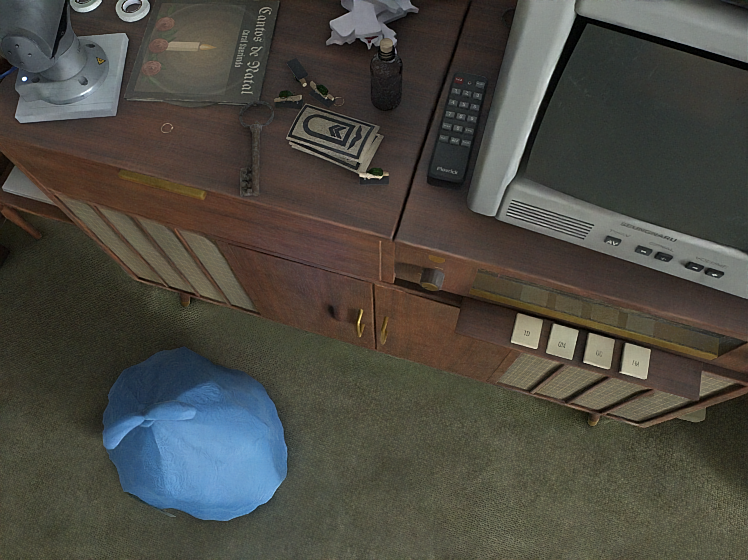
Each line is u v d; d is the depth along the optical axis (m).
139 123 0.747
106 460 1.324
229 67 0.771
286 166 0.718
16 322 1.452
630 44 0.397
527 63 0.440
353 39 0.786
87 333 1.439
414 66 0.773
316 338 1.425
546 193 0.591
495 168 0.577
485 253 0.671
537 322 0.792
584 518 1.263
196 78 0.765
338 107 0.750
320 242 0.767
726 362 0.737
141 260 1.112
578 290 0.656
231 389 1.166
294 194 0.703
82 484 1.305
